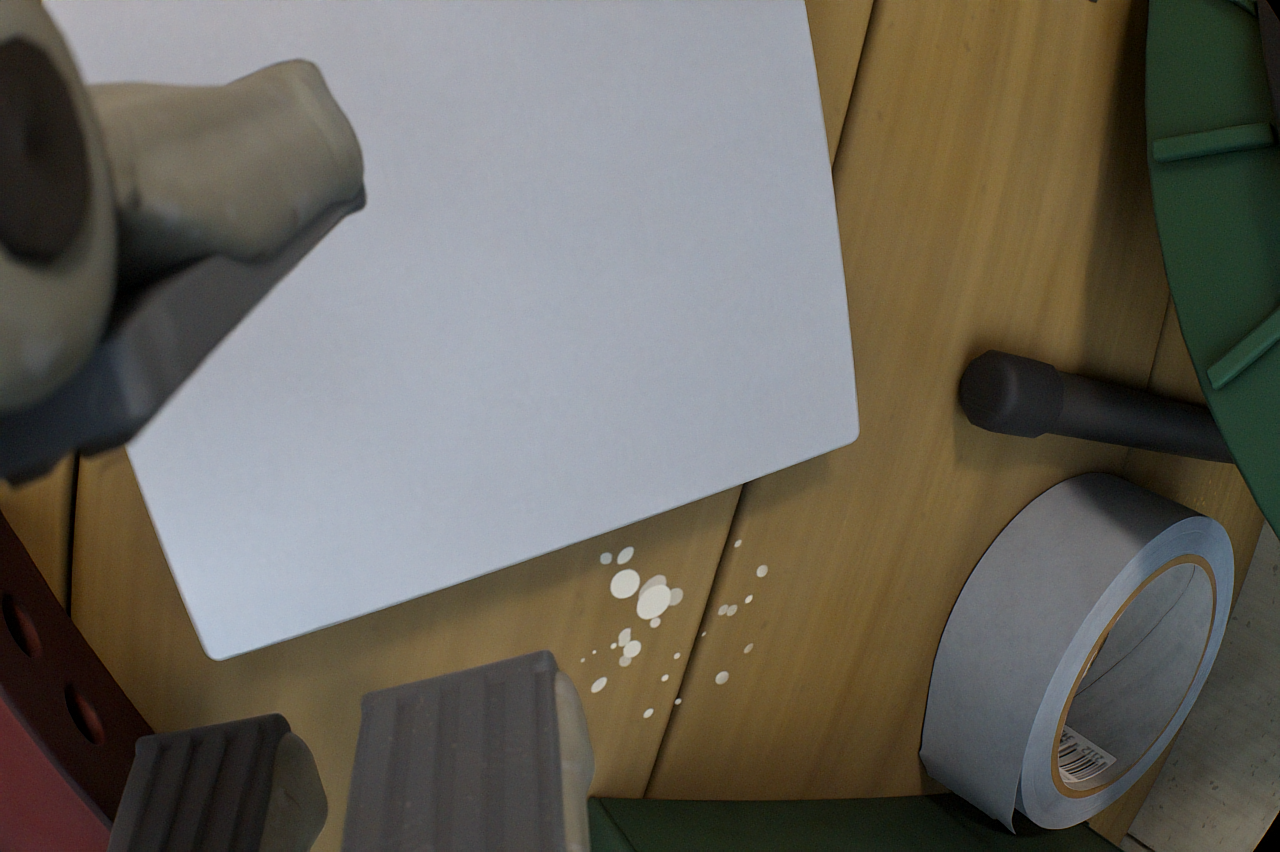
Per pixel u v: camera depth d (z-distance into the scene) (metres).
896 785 0.285
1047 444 0.270
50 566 0.168
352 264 0.162
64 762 0.130
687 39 0.174
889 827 0.263
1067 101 0.240
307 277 0.159
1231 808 0.328
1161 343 0.285
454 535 0.183
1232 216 0.191
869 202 0.222
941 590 0.267
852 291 0.226
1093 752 0.284
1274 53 0.156
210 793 0.084
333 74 0.151
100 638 0.176
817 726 0.262
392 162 0.160
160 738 0.094
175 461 0.158
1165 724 0.276
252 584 0.169
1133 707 0.291
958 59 0.222
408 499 0.177
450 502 0.181
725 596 0.236
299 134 0.057
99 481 0.169
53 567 0.168
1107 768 0.275
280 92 0.058
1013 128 0.234
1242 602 0.364
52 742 0.130
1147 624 0.298
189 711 0.188
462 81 0.160
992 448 0.260
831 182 0.195
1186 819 0.355
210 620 0.167
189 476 0.159
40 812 0.127
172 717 0.187
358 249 0.162
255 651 0.191
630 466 0.194
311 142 0.058
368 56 0.153
